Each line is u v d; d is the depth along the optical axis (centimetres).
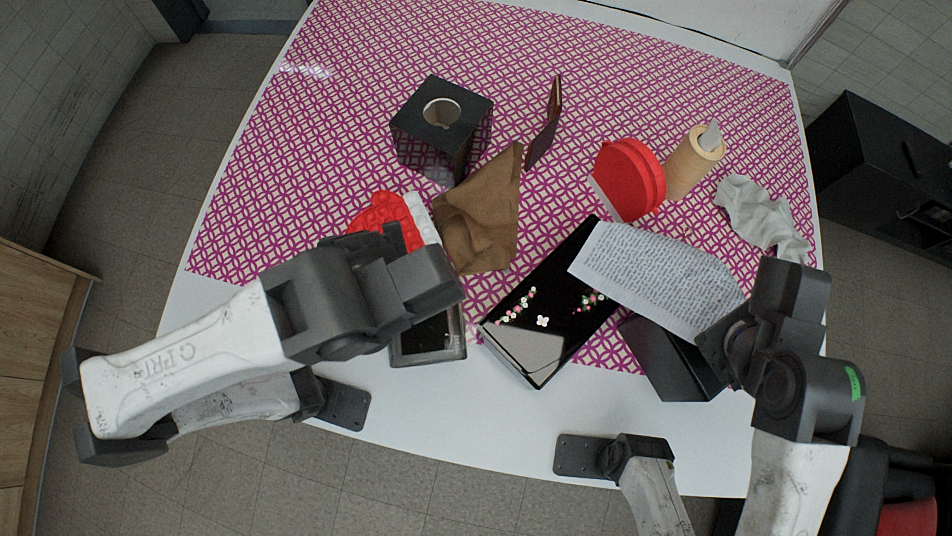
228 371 25.7
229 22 194.3
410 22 91.8
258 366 26.3
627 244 61.0
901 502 75.4
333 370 67.4
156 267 149.9
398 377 67.3
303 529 122.2
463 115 67.2
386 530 123.5
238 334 26.1
